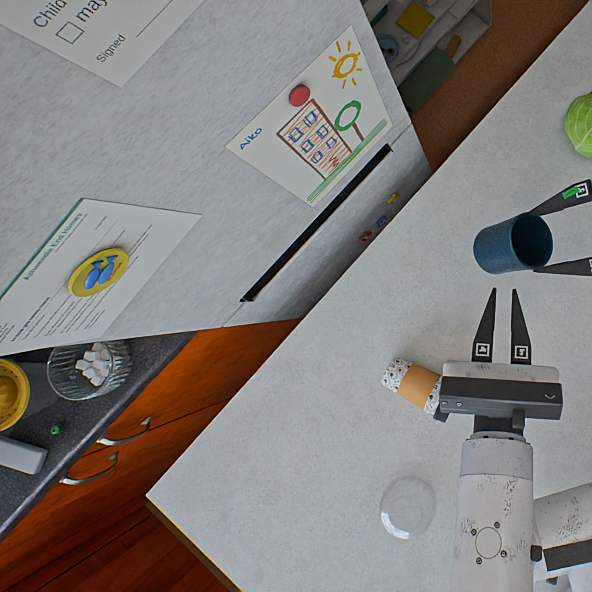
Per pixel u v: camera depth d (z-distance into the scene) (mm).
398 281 1001
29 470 813
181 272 627
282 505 950
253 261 776
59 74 328
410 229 1014
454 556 429
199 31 393
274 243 792
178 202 523
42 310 472
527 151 1033
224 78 451
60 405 841
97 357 826
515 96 1047
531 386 455
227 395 1418
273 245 794
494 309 586
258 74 483
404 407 972
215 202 578
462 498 451
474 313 993
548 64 1055
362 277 1002
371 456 961
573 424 967
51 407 841
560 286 999
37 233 405
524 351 546
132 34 349
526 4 1898
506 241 591
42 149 356
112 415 847
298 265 952
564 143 1035
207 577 1490
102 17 324
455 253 1008
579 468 958
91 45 331
